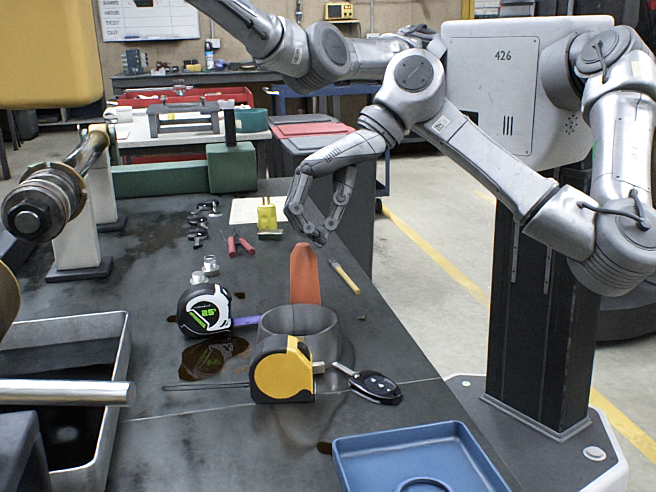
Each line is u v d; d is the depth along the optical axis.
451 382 1.756
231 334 0.841
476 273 3.212
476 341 2.521
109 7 5.450
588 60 1.017
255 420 0.653
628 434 1.924
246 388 0.712
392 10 5.958
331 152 0.795
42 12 0.376
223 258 1.126
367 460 0.582
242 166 1.561
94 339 0.818
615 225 0.777
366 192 2.863
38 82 0.388
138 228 1.318
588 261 0.808
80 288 1.012
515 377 1.567
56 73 0.388
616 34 0.999
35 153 7.001
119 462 0.595
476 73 1.222
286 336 0.685
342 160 0.797
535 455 1.449
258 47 0.982
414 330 2.629
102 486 0.543
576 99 1.084
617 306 2.395
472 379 1.768
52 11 0.376
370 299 0.936
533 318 1.481
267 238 1.227
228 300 0.823
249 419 0.655
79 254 1.055
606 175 0.864
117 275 1.062
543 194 0.800
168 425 0.649
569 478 1.372
